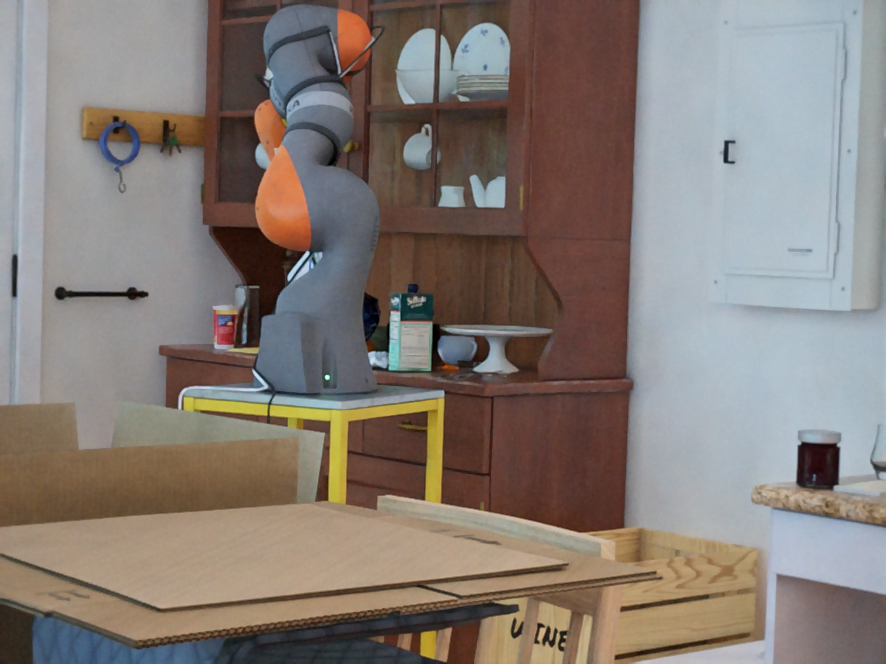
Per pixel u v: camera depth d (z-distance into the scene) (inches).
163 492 84.48
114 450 82.71
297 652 80.29
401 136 197.88
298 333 149.45
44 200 193.72
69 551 72.26
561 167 168.60
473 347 185.65
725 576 159.25
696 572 156.91
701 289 168.87
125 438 102.75
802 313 160.66
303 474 91.06
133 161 200.09
